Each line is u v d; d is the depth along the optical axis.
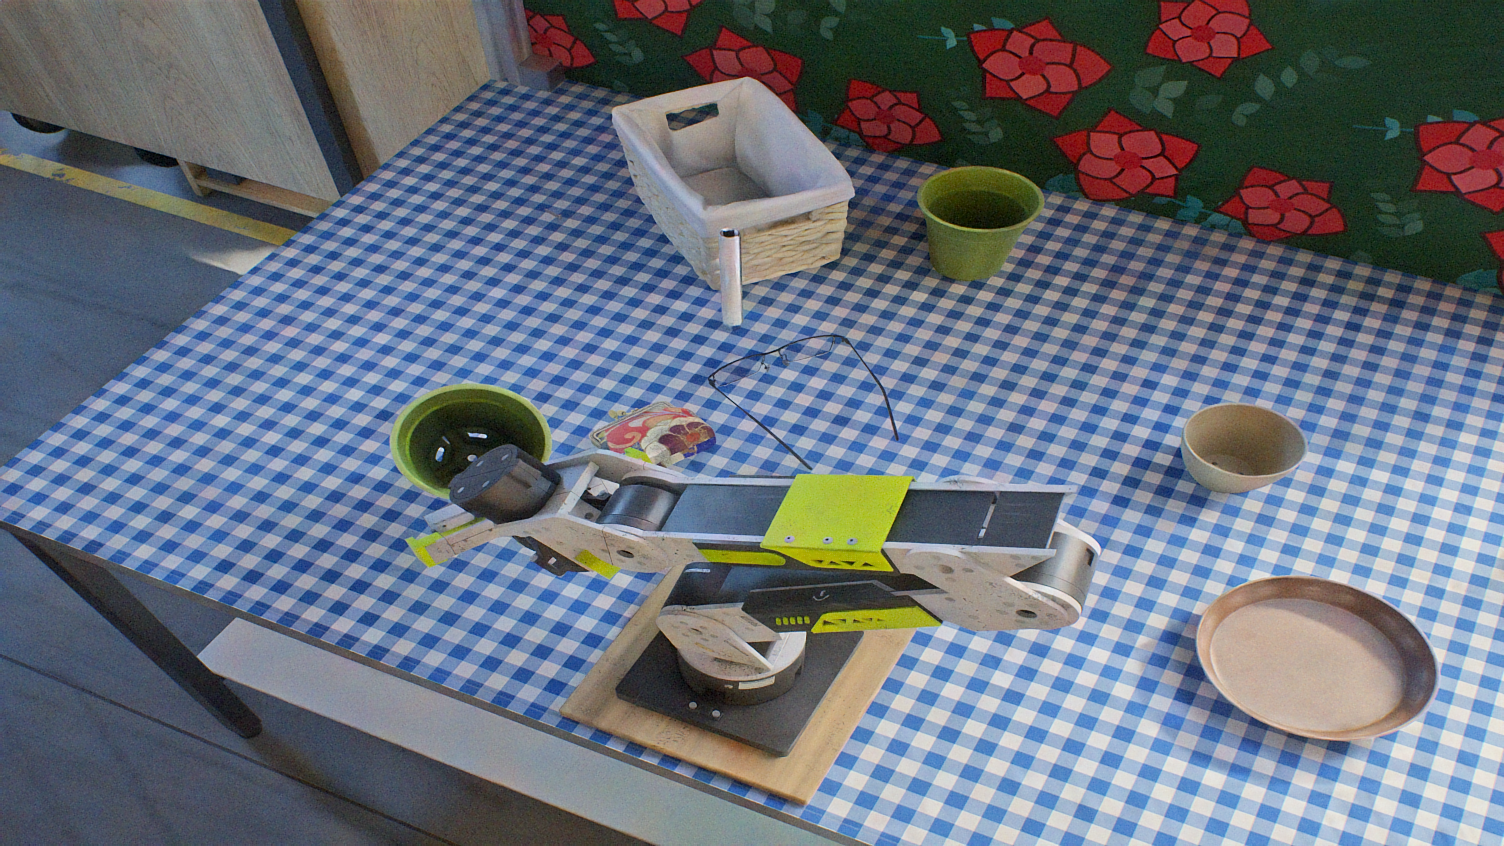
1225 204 1.431
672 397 1.314
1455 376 1.315
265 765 1.816
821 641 1.097
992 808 1.026
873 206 1.500
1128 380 1.319
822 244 1.412
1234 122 1.337
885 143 1.552
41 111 2.509
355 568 1.184
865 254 1.448
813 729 1.060
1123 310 1.384
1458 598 1.145
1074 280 1.415
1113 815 1.021
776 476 0.862
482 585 1.170
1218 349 1.345
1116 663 1.108
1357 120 1.280
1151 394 1.306
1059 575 0.785
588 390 1.322
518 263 1.447
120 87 2.324
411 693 1.641
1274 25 1.228
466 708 1.626
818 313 1.388
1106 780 1.040
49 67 2.362
